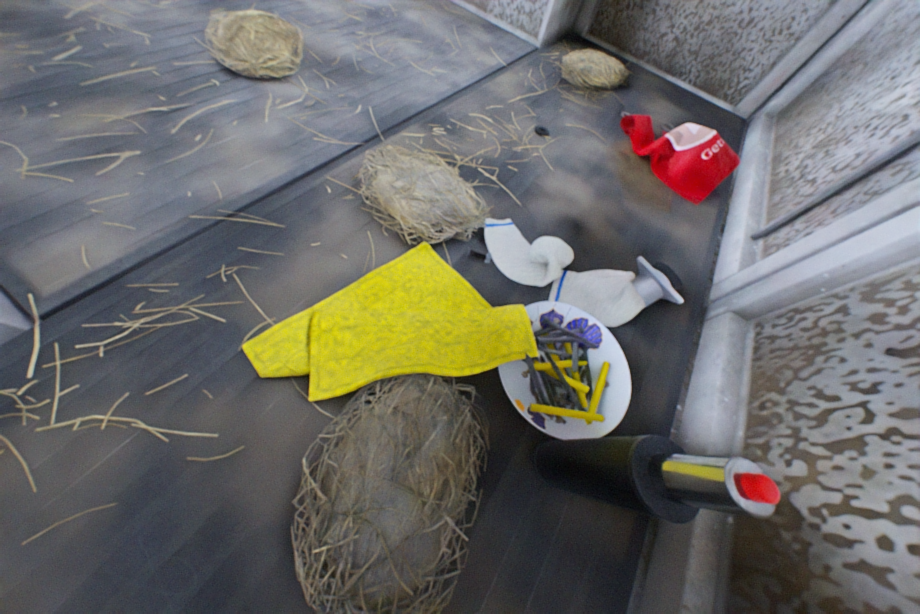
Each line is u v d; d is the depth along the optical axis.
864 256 0.328
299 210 0.453
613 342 0.387
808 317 0.369
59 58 0.513
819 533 0.239
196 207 0.421
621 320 0.451
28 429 0.274
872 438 0.247
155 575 0.245
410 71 0.717
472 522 0.277
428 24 0.867
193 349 0.331
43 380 0.294
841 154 0.511
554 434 0.316
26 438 0.271
